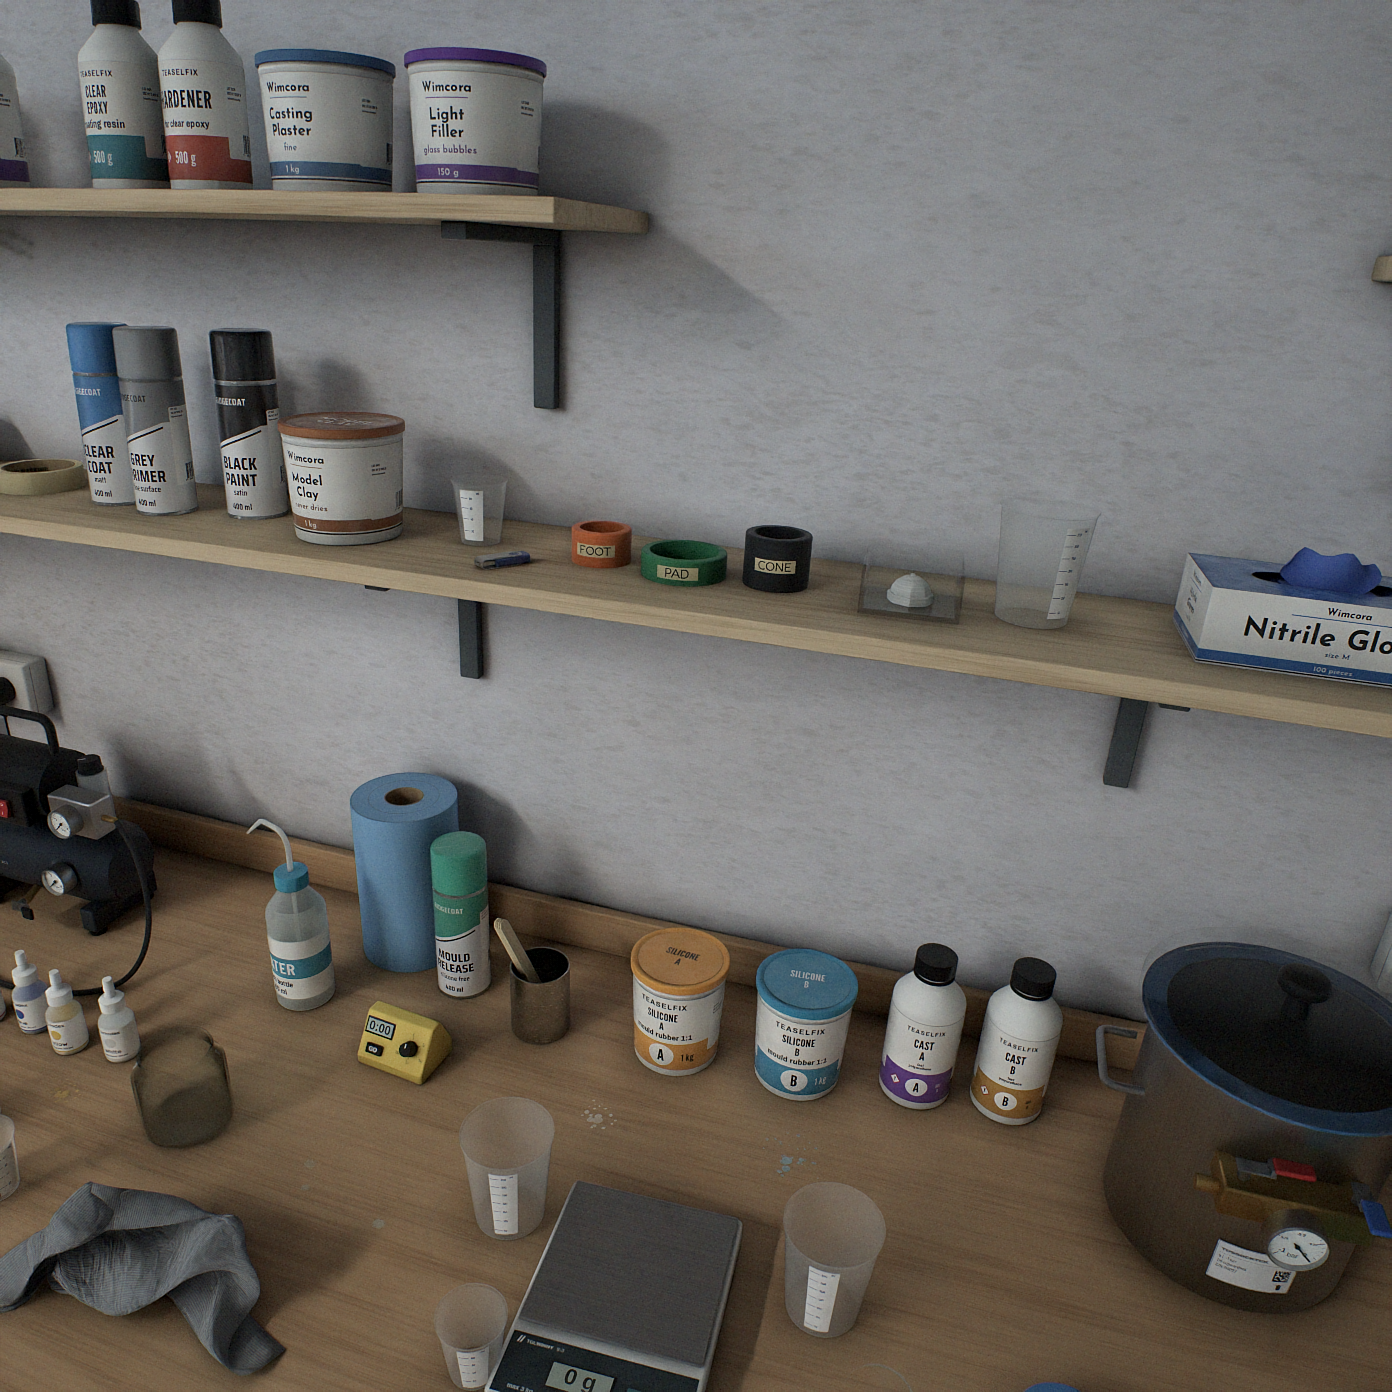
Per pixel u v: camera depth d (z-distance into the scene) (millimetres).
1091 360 958
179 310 1216
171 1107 1061
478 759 1327
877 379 1020
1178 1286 924
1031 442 1000
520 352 1115
